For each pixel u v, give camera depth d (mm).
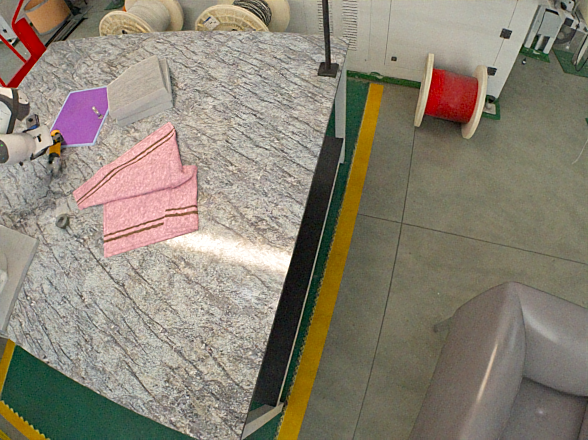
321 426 1268
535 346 727
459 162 1720
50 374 1456
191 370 716
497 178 1652
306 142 946
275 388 1151
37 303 826
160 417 673
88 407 1372
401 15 1566
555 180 1602
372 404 1283
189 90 1101
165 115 1063
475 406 640
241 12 1365
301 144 944
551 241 1466
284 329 1242
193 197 896
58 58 1360
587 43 1750
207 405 679
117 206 927
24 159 844
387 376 1325
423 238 1567
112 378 721
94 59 1290
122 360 739
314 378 1358
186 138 1006
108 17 1539
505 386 655
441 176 1696
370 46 1810
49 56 1390
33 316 810
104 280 835
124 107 996
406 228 1599
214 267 818
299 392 1337
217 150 971
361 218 1650
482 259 1484
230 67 1126
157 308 788
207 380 703
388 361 1352
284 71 1084
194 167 933
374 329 1418
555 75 1934
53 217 947
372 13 1613
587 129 1717
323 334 1435
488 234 1531
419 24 1578
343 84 1281
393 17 1593
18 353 1517
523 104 1846
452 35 1565
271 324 744
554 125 1756
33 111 1207
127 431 1314
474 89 1530
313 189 1483
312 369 1375
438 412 805
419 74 1874
